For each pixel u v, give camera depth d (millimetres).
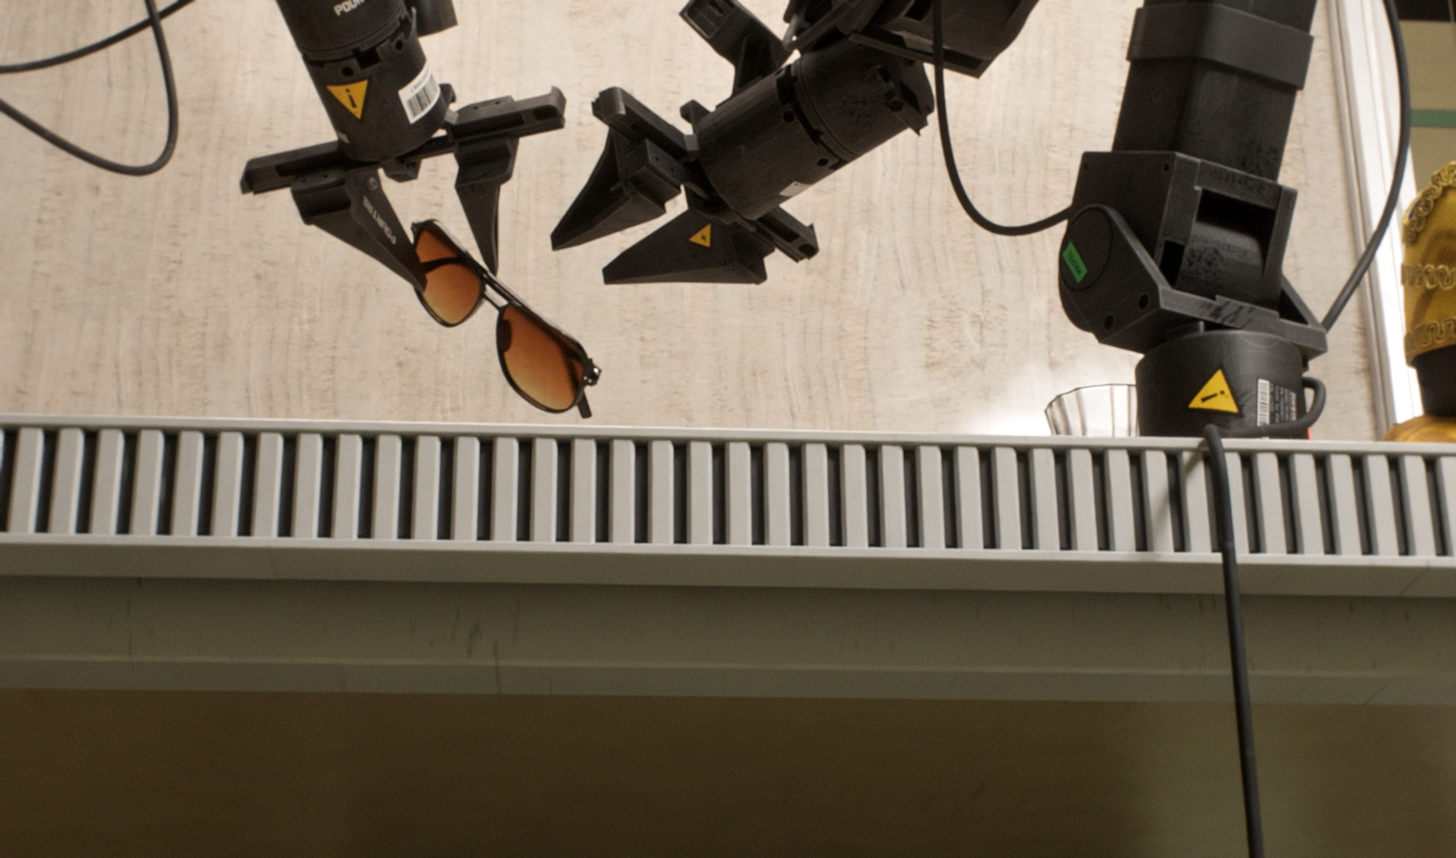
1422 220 1002
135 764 1037
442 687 802
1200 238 884
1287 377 853
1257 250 898
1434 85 2908
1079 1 1940
